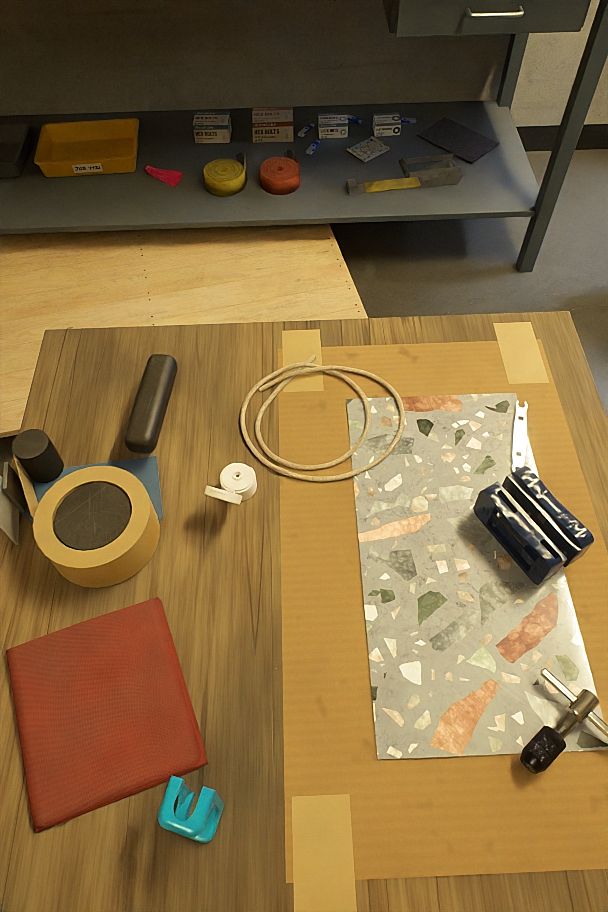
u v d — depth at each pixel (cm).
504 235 224.8
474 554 66.2
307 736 57.2
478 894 50.9
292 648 61.4
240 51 217.9
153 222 196.3
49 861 52.4
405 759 56.1
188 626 62.8
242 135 220.9
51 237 208.4
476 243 222.7
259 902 50.8
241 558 66.7
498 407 76.4
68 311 190.2
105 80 224.0
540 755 53.9
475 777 55.3
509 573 65.1
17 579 65.7
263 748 56.8
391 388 77.6
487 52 221.1
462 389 78.2
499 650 60.9
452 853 52.3
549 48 220.7
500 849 52.4
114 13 207.1
